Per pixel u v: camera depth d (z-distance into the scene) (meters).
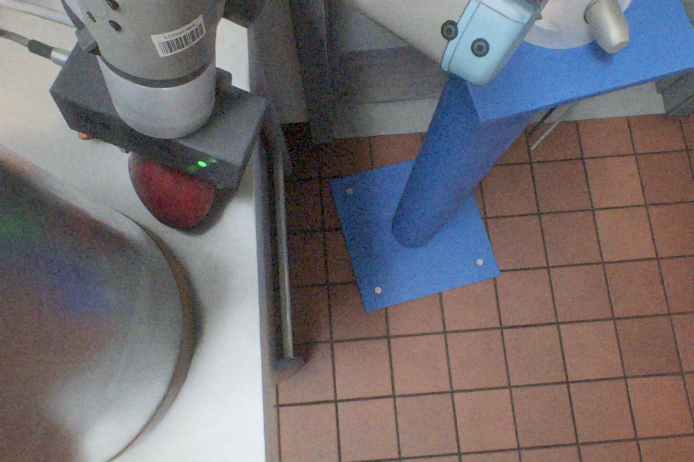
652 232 1.347
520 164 1.392
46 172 0.281
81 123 0.312
